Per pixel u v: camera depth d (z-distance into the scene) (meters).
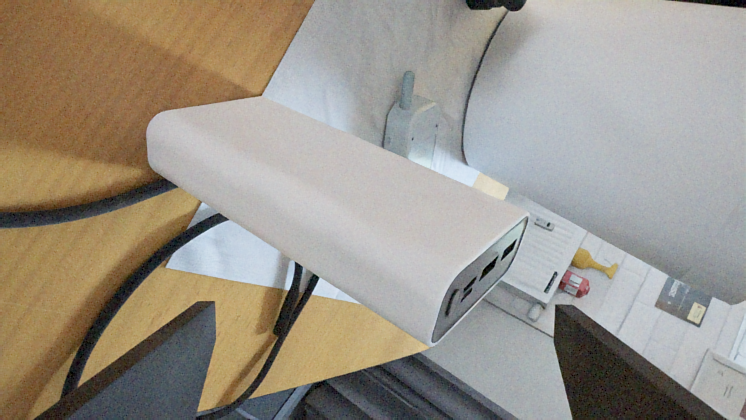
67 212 0.185
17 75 0.157
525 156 0.448
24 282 0.188
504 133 0.452
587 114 0.397
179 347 0.100
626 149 0.383
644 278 2.413
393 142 0.360
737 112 0.340
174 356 0.098
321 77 0.280
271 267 0.319
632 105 0.377
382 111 0.350
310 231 0.159
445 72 0.406
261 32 0.231
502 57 0.439
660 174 0.372
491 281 0.179
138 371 0.084
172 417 0.097
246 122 0.210
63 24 0.162
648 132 0.372
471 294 0.163
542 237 2.486
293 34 0.249
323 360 0.452
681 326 2.263
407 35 0.334
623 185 0.395
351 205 0.159
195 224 0.245
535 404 2.236
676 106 0.361
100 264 0.213
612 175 0.397
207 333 0.116
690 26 0.378
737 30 0.364
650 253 0.423
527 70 0.426
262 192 0.169
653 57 0.376
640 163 0.379
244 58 0.230
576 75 0.402
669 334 2.256
